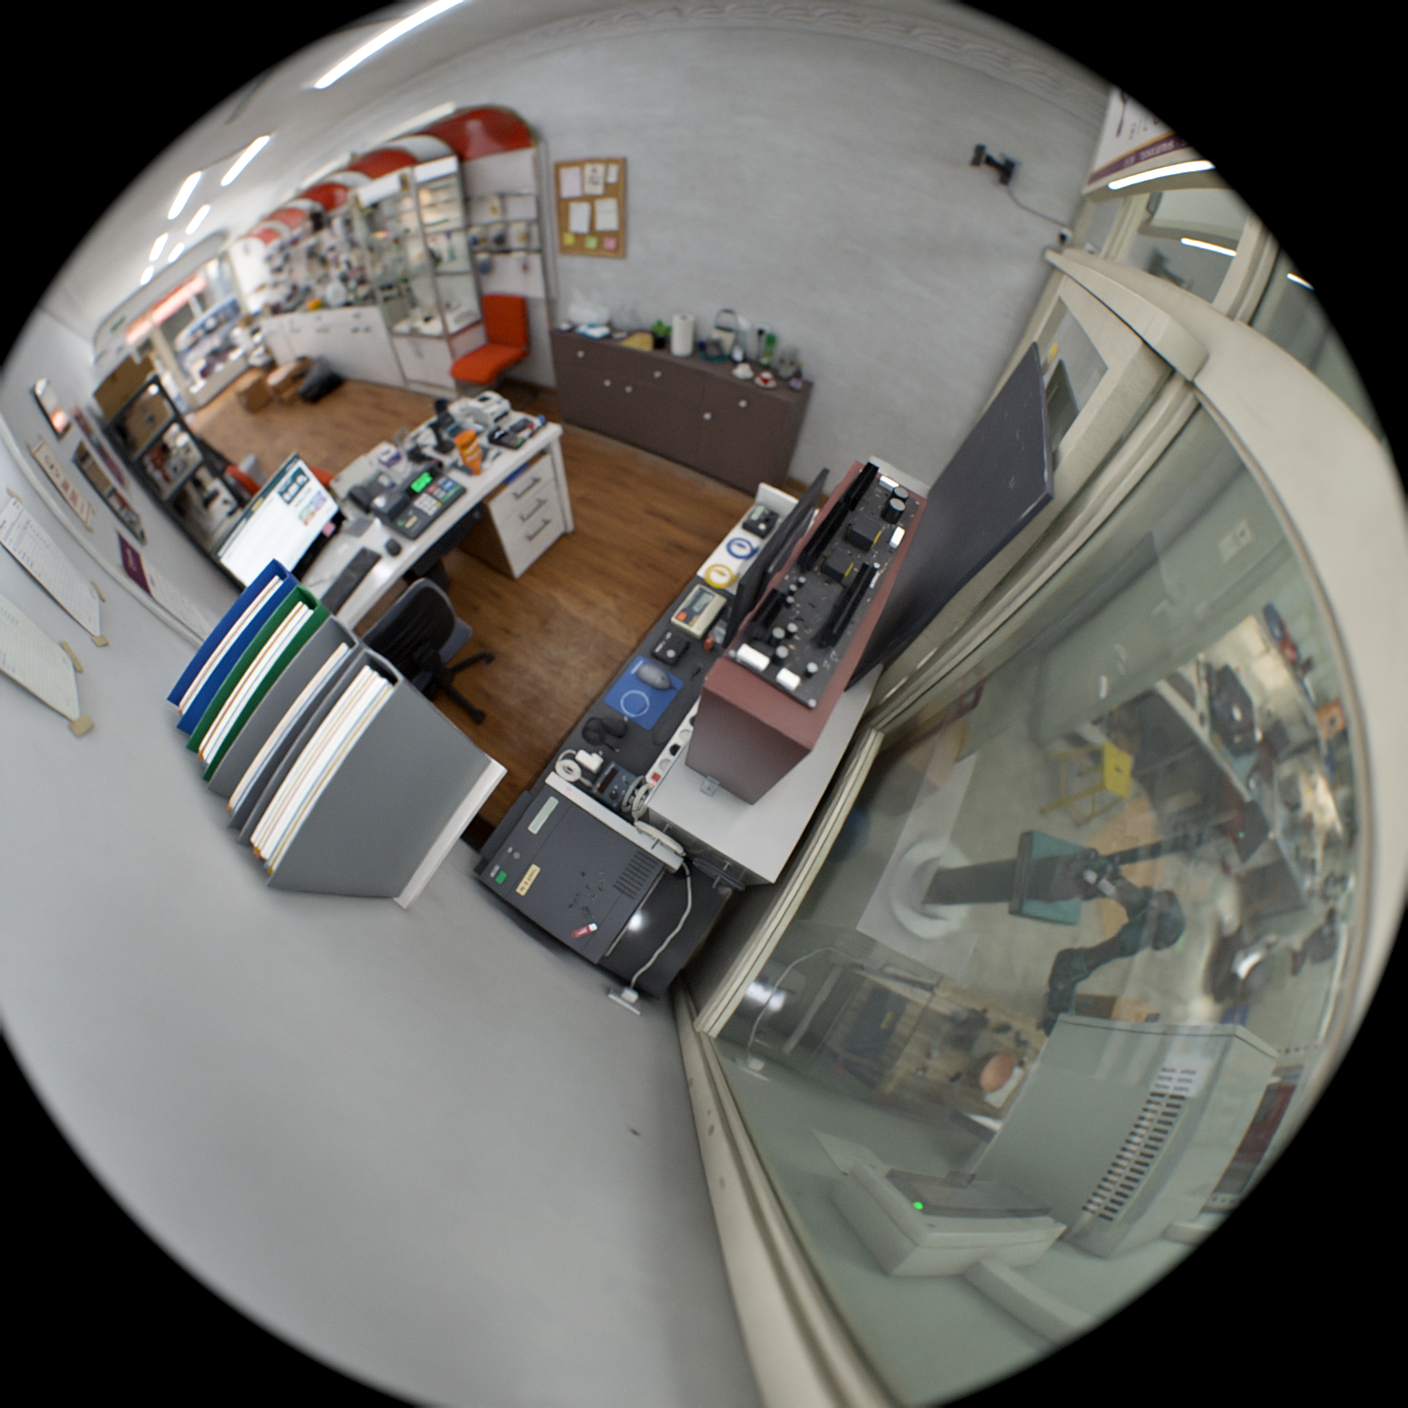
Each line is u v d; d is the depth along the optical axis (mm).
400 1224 108
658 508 2683
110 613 359
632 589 2439
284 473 1268
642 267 1915
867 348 1776
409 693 465
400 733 481
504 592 2401
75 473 325
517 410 3093
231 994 186
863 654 940
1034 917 1114
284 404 3411
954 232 1011
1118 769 1679
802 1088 906
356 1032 276
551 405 3120
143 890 171
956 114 446
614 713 1399
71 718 172
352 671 451
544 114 997
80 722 186
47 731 126
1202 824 1648
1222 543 934
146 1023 89
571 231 1800
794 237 1423
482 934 803
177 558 1113
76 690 198
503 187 1545
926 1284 141
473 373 2640
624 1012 880
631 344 2195
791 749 561
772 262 1600
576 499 2692
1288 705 1098
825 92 609
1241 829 502
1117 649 1656
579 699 2184
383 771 480
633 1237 196
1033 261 902
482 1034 436
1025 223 767
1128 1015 1142
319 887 434
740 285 1798
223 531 1822
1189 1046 256
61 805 115
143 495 1082
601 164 1313
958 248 1070
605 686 2216
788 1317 92
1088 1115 355
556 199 1592
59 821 106
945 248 1106
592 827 1051
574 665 2251
